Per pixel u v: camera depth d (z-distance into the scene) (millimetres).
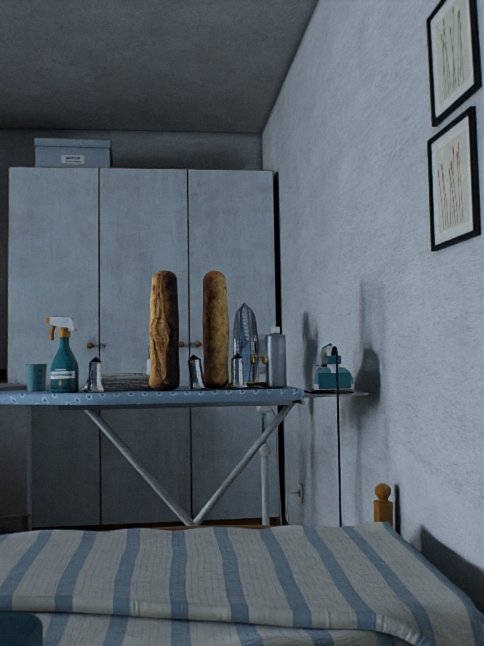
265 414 2740
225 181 3554
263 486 2719
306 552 1377
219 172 3553
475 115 1296
